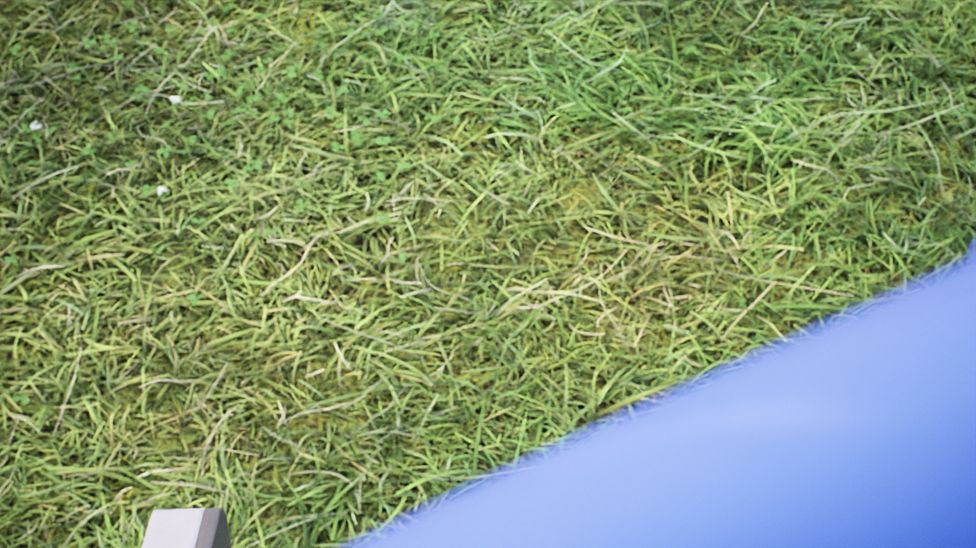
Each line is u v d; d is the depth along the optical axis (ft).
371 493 5.725
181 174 6.968
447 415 6.012
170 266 6.618
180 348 6.295
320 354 6.273
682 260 6.462
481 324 6.281
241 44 7.415
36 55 7.545
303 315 6.412
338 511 5.760
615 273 6.481
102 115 7.214
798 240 6.541
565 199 6.762
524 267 6.479
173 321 6.403
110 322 6.434
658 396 6.070
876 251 6.485
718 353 6.190
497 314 6.297
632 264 6.508
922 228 6.553
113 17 7.700
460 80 7.268
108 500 5.870
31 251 6.711
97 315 6.400
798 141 6.911
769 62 7.249
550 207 6.725
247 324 6.395
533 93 7.142
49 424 6.049
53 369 6.288
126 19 7.675
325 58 7.304
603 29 7.465
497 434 5.990
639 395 5.999
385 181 6.846
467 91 7.228
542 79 7.203
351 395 6.086
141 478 5.901
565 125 6.995
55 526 5.799
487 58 7.339
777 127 6.854
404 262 6.572
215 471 5.893
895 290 6.336
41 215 6.811
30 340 6.360
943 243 6.386
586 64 7.258
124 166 7.018
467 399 6.083
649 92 7.170
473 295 6.440
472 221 6.704
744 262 6.483
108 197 6.773
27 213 6.859
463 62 7.357
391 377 6.156
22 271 6.619
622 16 7.521
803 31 7.308
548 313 6.361
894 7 7.382
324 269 6.498
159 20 7.666
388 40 7.448
